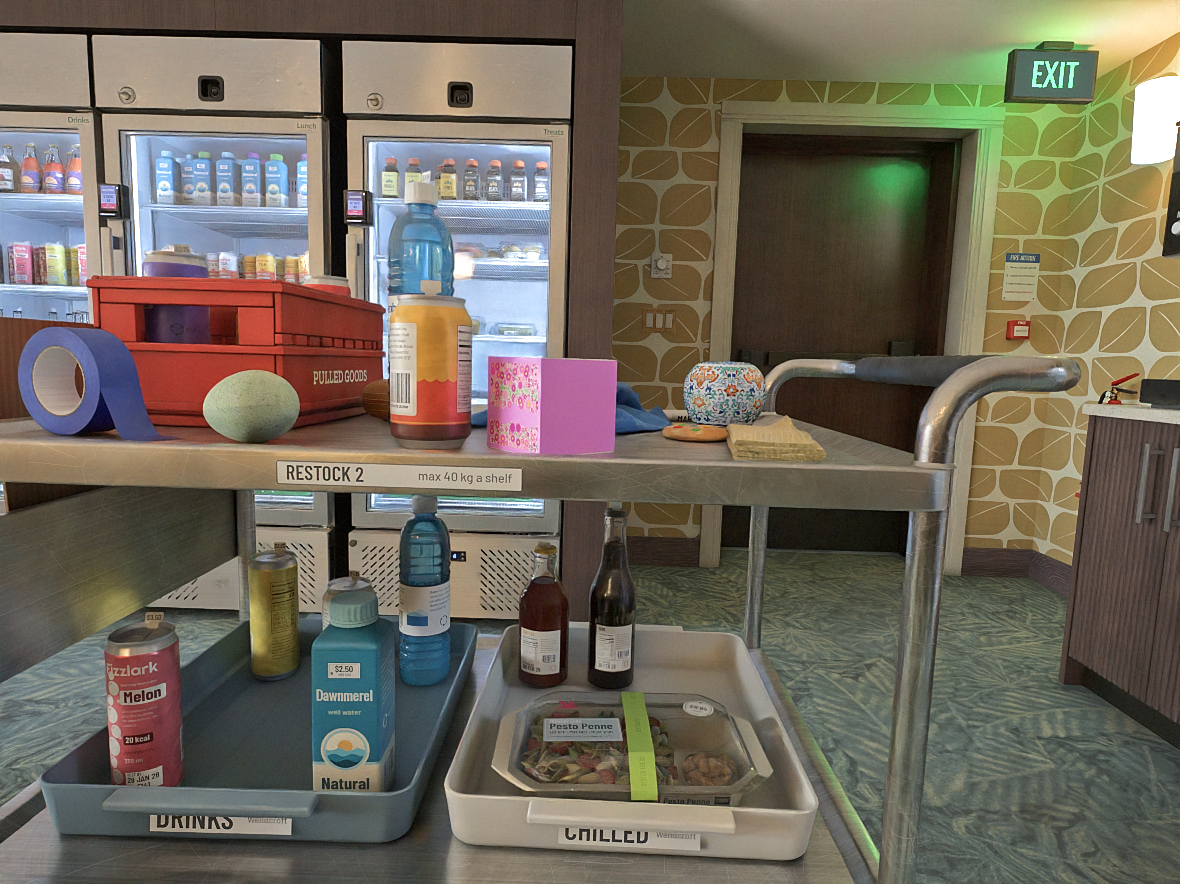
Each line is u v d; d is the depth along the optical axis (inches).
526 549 96.00
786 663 90.45
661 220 125.55
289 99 89.46
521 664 34.08
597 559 96.12
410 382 20.97
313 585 97.12
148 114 90.89
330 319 29.20
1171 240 74.87
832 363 36.54
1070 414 122.04
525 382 20.67
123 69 89.36
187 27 88.85
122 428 21.72
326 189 92.73
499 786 26.07
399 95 89.17
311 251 92.39
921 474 18.11
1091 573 82.45
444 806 25.12
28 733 68.92
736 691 34.25
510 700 32.68
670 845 22.58
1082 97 106.25
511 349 122.10
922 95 122.28
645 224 125.68
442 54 88.50
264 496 100.78
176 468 18.43
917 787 19.40
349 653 23.28
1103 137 116.05
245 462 18.38
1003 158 123.31
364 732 23.62
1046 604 116.80
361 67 88.85
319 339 28.21
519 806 22.56
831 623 105.16
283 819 22.73
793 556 141.93
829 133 127.61
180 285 25.01
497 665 33.13
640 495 18.30
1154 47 105.80
